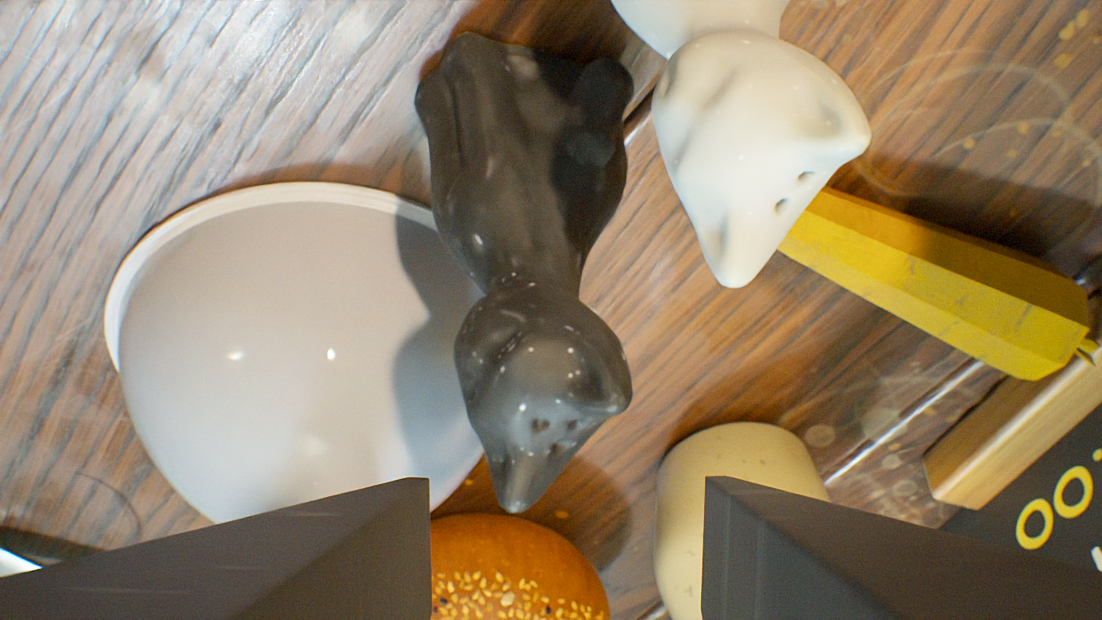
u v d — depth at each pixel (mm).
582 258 313
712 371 437
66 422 429
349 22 331
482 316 280
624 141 343
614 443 459
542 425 277
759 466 436
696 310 415
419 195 373
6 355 405
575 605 455
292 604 67
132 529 472
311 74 342
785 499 89
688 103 237
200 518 471
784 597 77
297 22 330
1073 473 436
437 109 334
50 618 57
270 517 82
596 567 512
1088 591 63
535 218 304
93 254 379
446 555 449
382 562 85
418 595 96
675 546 430
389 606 87
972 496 466
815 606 71
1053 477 444
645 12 267
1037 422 439
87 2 321
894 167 380
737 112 231
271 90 344
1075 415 438
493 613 441
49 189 361
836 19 343
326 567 73
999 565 68
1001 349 390
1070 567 68
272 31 331
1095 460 429
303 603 69
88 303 392
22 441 434
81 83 337
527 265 297
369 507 86
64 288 387
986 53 354
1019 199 393
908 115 367
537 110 325
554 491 476
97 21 325
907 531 77
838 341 431
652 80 352
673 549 430
